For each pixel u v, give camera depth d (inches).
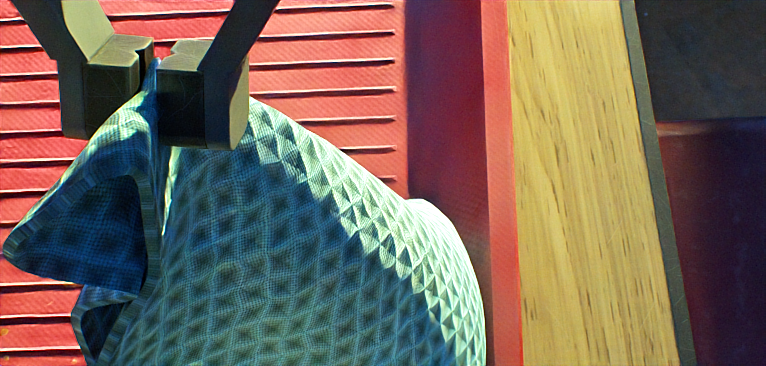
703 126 36.79
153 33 25.19
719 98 58.18
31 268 13.12
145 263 14.11
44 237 13.12
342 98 24.44
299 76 24.67
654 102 58.27
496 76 23.65
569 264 23.11
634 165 23.74
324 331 17.33
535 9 25.06
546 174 23.77
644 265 23.02
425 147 23.97
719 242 35.39
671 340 22.49
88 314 15.04
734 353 34.23
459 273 20.09
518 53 24.73
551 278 23.03
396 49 24.77
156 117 13.44
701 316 34.65
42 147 24.40
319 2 25.24
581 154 23.88
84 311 14.64
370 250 17.29
